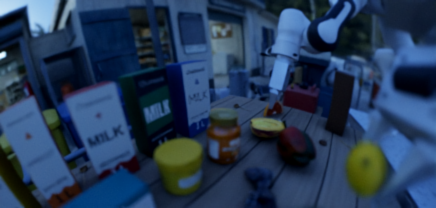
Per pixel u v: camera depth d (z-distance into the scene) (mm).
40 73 2766
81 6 1709
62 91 2196
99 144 304
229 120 294
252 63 4893
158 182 337
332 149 308
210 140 333
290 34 343
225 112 319
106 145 313
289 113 510
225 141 312
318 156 302
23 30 1987
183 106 423
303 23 310
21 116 207
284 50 376
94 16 1822
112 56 2268
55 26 3035
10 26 1638
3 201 211
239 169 326
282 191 255
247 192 273
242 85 2267
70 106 248
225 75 5883
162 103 378
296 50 359
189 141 304
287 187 259
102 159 319
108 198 221
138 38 5917
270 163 322
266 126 383
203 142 436
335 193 212
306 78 1289
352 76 239
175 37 2873
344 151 289
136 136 417
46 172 263
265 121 408
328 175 250
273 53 427
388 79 64
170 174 269
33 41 2374
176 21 2732
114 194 226
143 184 235
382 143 293
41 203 330
